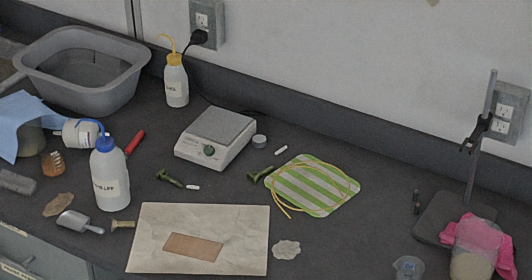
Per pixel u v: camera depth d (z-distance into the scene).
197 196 1.764
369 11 1.711
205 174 1.824
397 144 1.848
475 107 1.709
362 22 1.735
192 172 1.829
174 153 1.862
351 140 1.912
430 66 1.709
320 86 1.895
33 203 1.740
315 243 1.654
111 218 1.705
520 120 1.618
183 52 1.877
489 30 1.593
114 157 1.647
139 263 1.602
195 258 1.614
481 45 1.620
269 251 1.634
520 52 1.585
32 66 2.033
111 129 1.954
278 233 1.676
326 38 1.808
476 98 1.695
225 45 1.977
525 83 1.617
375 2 1.691
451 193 1.764
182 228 1.683
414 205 1.749
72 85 1.898
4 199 1.749
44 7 2.247
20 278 1.894
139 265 1.597
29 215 1.710
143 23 2.081
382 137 1.859
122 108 2.024
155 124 1.972
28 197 1.755
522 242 1.663
